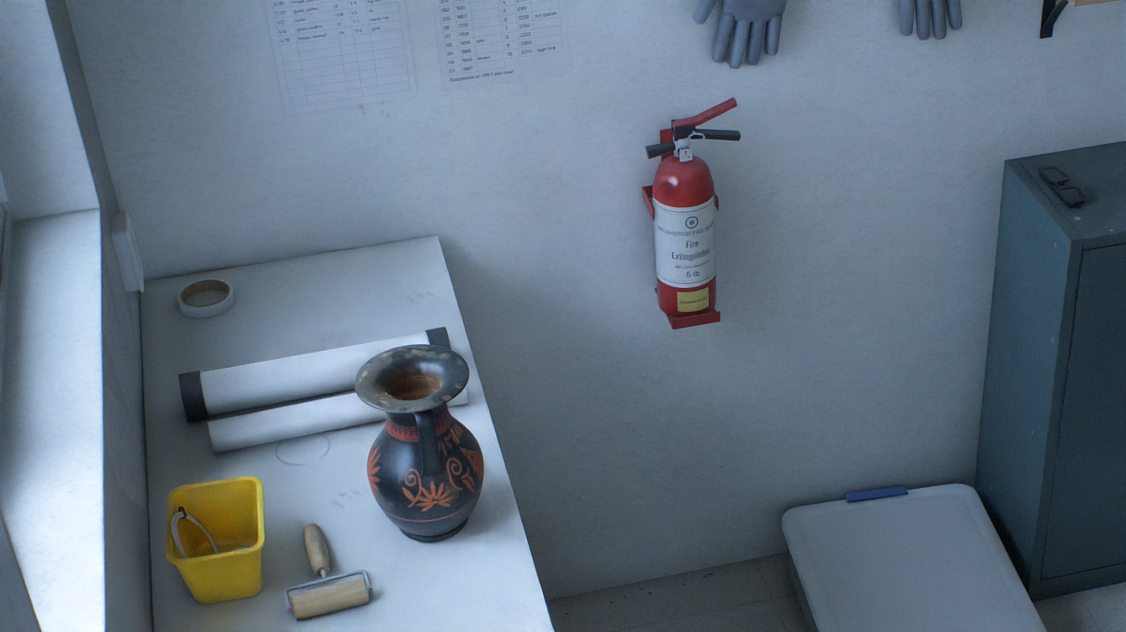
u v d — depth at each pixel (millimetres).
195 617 2371
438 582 2415
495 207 3126
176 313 2941
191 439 2674
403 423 2361
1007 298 3467
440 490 2392
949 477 3816
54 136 2589
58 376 2335
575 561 3670
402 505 2401
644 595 3718
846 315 3479
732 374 3490
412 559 2453
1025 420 3490
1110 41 3266
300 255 3078
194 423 2705
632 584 3745
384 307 2943
